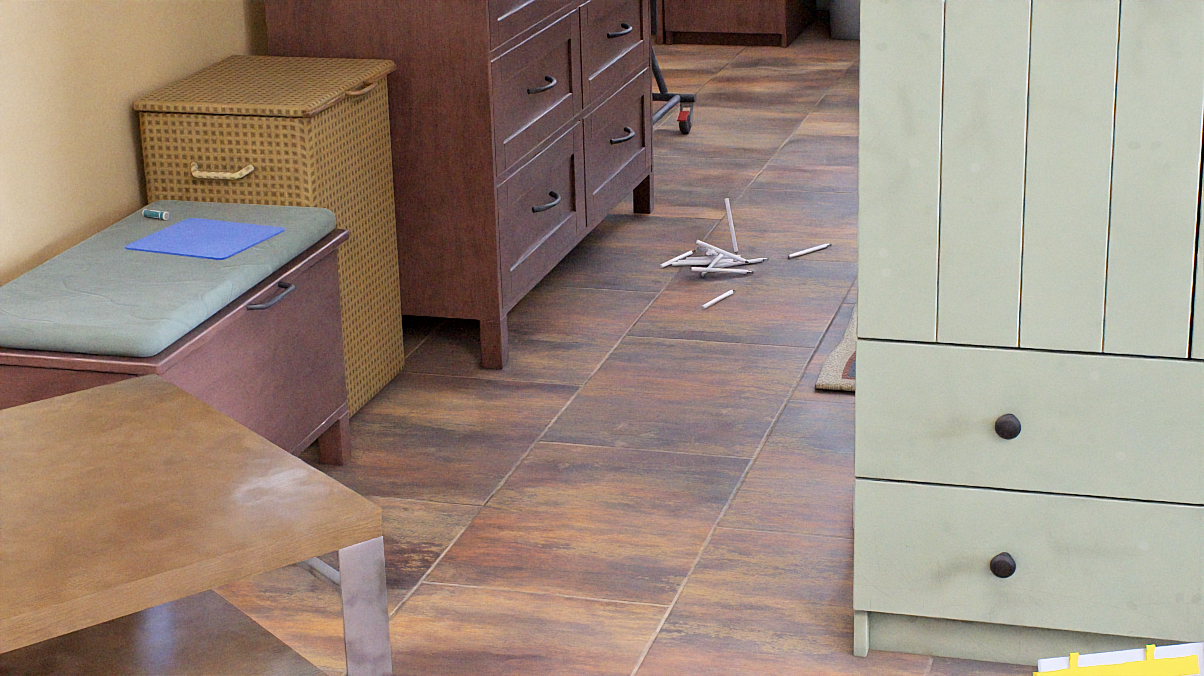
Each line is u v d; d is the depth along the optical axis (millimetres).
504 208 4125
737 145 5871
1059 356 2749
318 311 3571
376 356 4006
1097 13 2596
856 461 2873
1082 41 2612
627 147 5004
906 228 2750
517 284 4234
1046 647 2934
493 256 4102
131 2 3745
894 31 2672
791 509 3485
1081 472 2791
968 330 2771
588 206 4691
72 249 3397
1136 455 2763
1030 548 2845
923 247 2752
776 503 3510
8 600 2215
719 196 5364
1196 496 2759
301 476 2515
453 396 4036
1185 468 2751
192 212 3591
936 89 2681
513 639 3069
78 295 3161
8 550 2336
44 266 3310
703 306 4493
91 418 2720
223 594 3239
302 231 3474
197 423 2692
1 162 3372
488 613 3151
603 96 4759
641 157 5108
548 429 3858
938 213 2732
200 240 3414
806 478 3607
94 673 2657
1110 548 2814
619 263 4834
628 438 3805
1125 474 2775
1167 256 2668
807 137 5937
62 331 3021
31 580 2260
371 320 3970
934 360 2797
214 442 2628
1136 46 2596
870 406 2842
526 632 3089
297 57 4024
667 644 3041
